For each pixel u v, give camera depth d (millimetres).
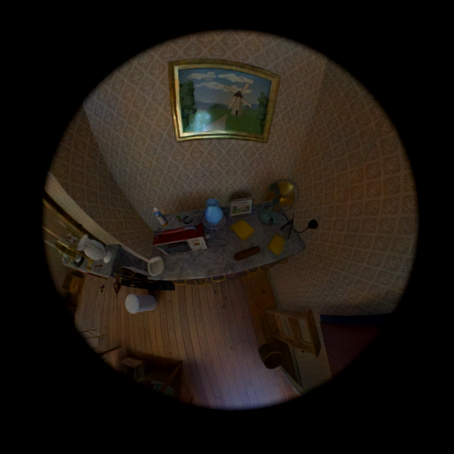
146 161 374
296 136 415
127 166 340
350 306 176
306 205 580
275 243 573
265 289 1097
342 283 277
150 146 325
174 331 628
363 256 192
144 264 639
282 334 542
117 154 260
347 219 293
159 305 813
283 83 166
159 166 427
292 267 756
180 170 489
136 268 525
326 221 430
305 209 594
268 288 1105
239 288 1110
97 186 222
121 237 407
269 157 531
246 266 485
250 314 878
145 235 689
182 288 1036
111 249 351
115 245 376
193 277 426
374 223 150
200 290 1054
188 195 642
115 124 147
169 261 462
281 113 307
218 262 492
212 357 462
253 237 608
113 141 200
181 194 620
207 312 873
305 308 510
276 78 142
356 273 211
